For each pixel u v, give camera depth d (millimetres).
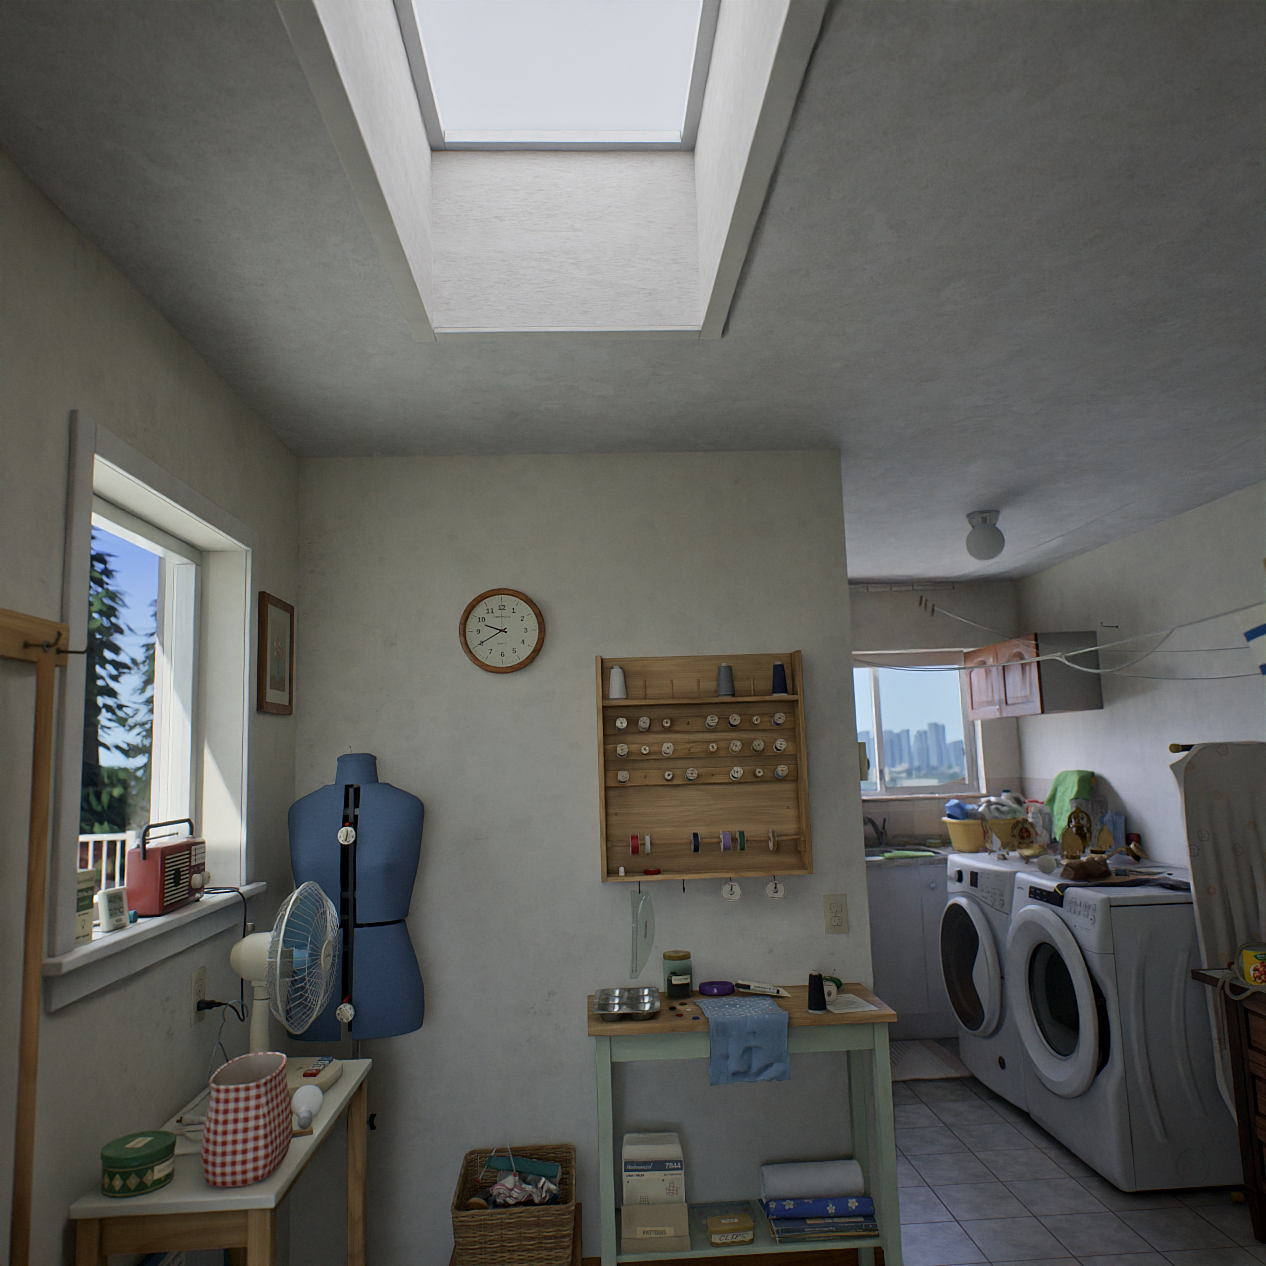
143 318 1934
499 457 3018
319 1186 2719
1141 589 4422
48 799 1439
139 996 1842
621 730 2894
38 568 1537
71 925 1579
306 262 1830
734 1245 2497
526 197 2173
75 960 1542
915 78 1381
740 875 2807
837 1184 2624
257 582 2528
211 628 2460
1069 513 4044
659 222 2182
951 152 1556
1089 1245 2868
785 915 2882
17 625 1444
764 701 2922
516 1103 2775
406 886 2545
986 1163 3452
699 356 2322
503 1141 2760
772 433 2902
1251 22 1294
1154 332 2271
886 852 5405
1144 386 2617
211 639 2456
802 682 2889
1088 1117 3331
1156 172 1630
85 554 1655
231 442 2407
